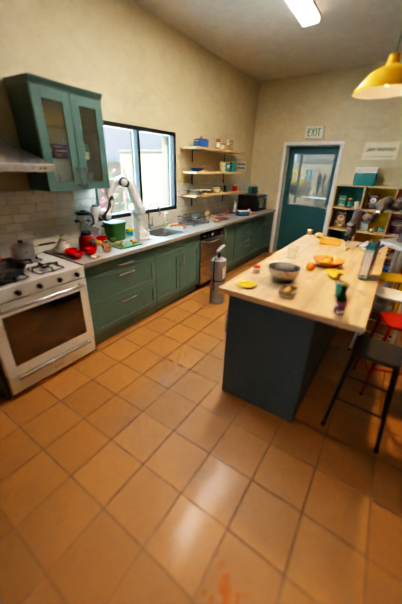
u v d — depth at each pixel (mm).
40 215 2603
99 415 2079
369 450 1882
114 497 1572
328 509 1551
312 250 2996
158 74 3308
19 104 2147
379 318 2332
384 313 2281
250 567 1323
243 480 1676
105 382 2396
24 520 1473
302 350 1809
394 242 3334
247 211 4957
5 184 2327
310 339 1752
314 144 5052
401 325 2110
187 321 3375
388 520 1522
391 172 4597
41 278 2103
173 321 3366
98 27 2635
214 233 4086
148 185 7593
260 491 1622
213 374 2530
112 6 2698
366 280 2222
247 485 1650
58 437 1903
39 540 1400
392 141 4460
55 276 2191
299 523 1486
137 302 3147
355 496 1618
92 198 2999
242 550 1377
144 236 3220
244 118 5125
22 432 1933
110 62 2800
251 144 5592
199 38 3571
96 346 2863
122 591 1246
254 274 2269
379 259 2766
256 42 3640
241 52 3948
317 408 2198
